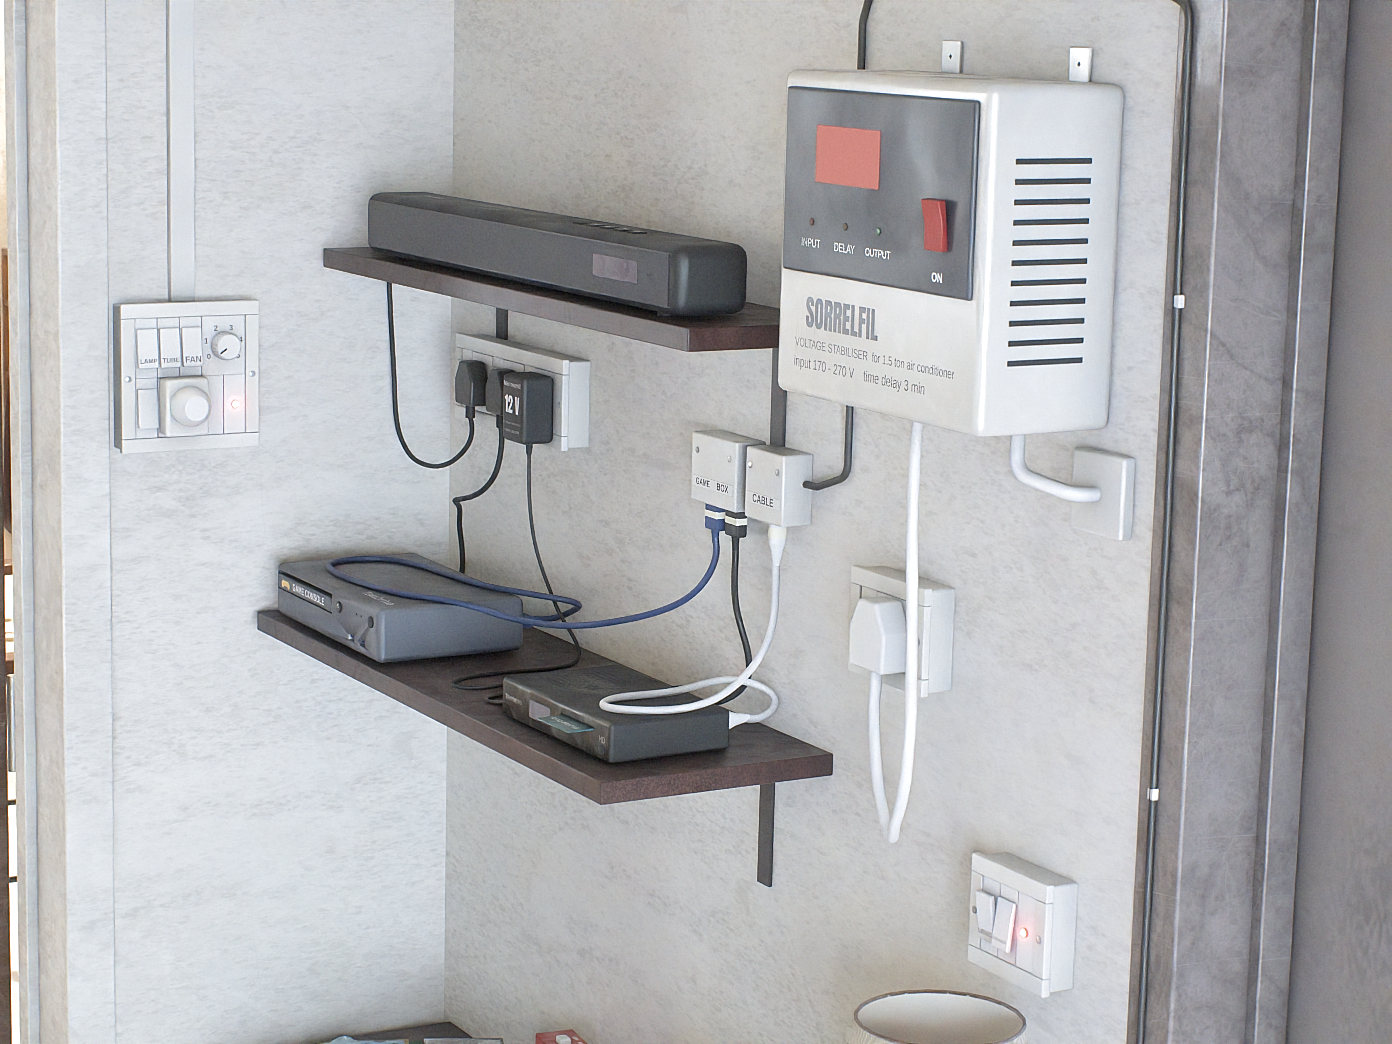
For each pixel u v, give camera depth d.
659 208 2.726
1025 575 2.283
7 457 3.099
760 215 2.578
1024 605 2.287
